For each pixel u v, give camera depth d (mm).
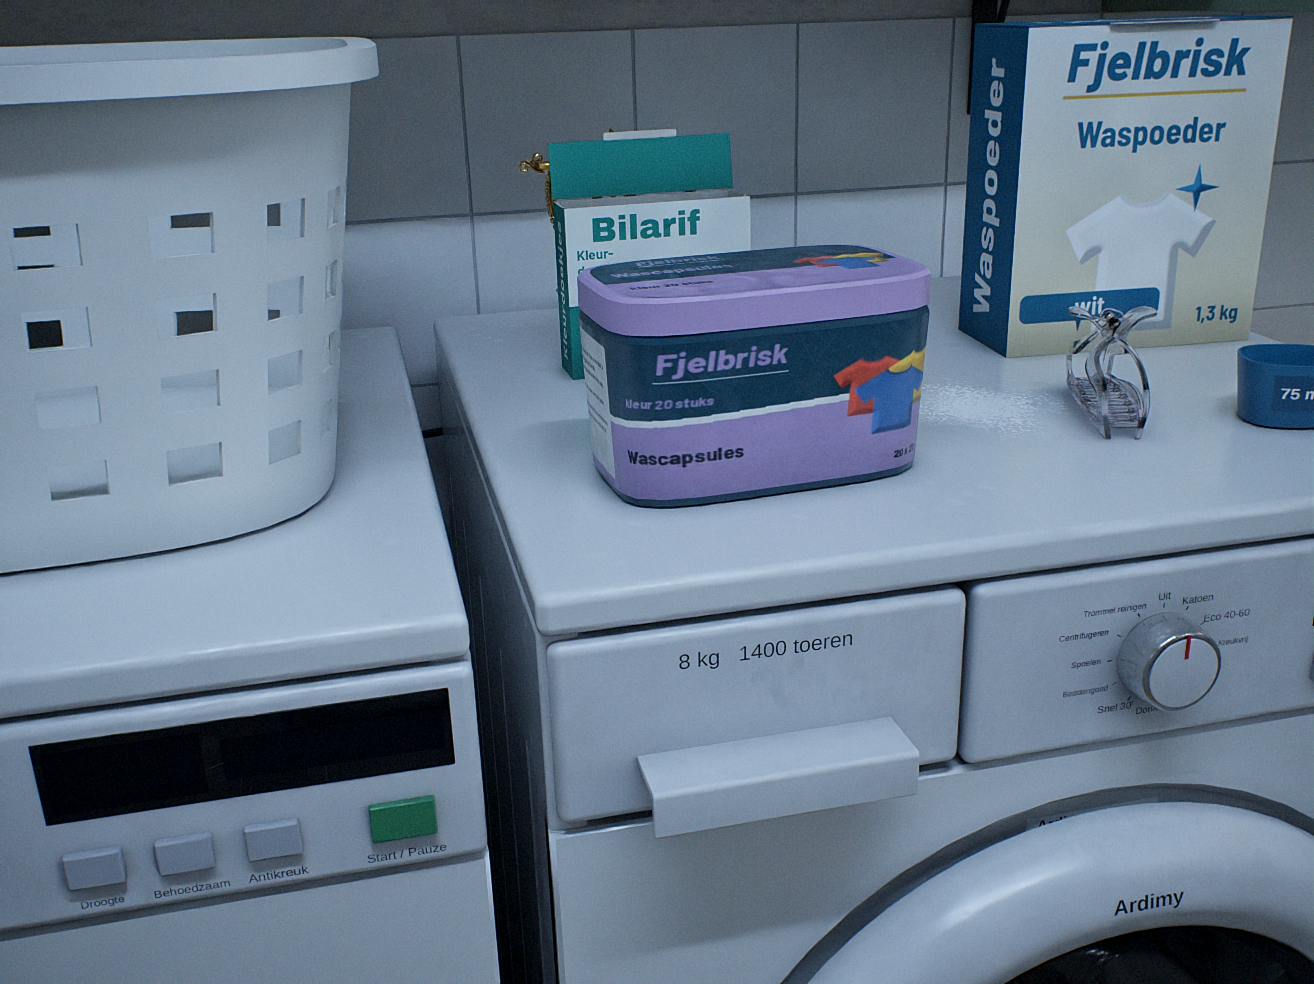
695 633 605
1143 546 650
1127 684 664
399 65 1086
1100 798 714
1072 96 876
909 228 1242
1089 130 886
